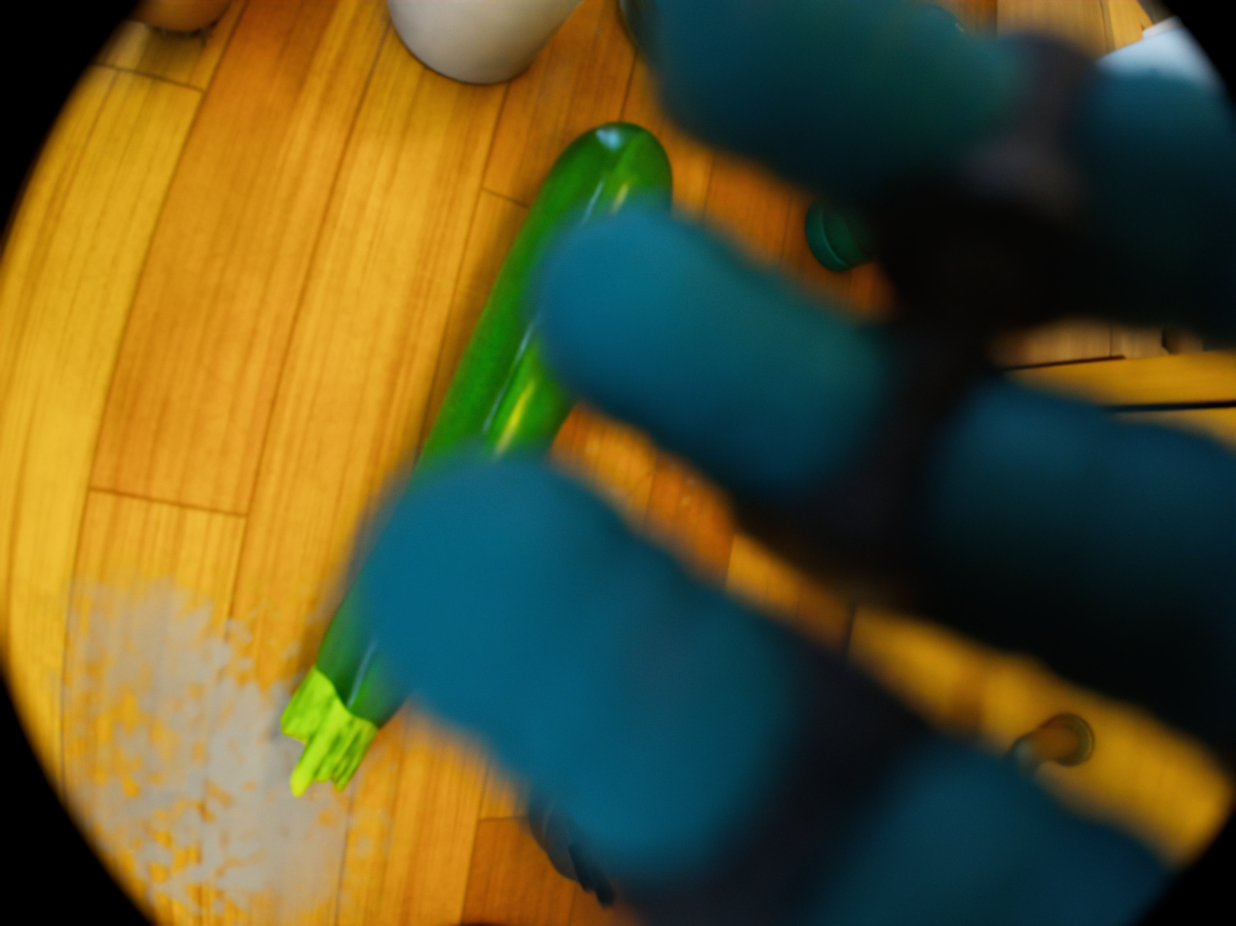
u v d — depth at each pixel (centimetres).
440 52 16.0
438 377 17.5
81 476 13.1
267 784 15.1
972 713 20.3
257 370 15.2
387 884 16.7
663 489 21.4
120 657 13.4
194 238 14.3
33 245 12.2
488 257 18.2
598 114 19.9
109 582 13.4
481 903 18.1
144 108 13.4
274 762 15.2
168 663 14.1
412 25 15.5
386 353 16.8
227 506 14.8
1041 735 16.0
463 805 17.9
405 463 17.1
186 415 14.3
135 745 13.5
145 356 13.8
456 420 15.2
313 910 15.6
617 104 20.3
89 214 12.9
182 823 14.0
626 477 20.6
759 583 23.6
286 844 15.3
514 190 18.6
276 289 15.3
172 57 13.6
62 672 12.7
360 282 16.4
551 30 15.7
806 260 24.7
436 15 14.5
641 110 20.8
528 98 18.7
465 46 15.5
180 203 14.1
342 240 16.1
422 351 17.3
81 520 13.1
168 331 14.1
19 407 12.3
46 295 12.5
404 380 17.0
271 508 15.4
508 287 15.8
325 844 15.8
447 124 17.5
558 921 19.5
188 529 14.4
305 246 15.7
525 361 15.3
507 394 15.2
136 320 13.7
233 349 14.9
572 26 19.4
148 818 13.6
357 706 14.1
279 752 15.3
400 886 16.9
